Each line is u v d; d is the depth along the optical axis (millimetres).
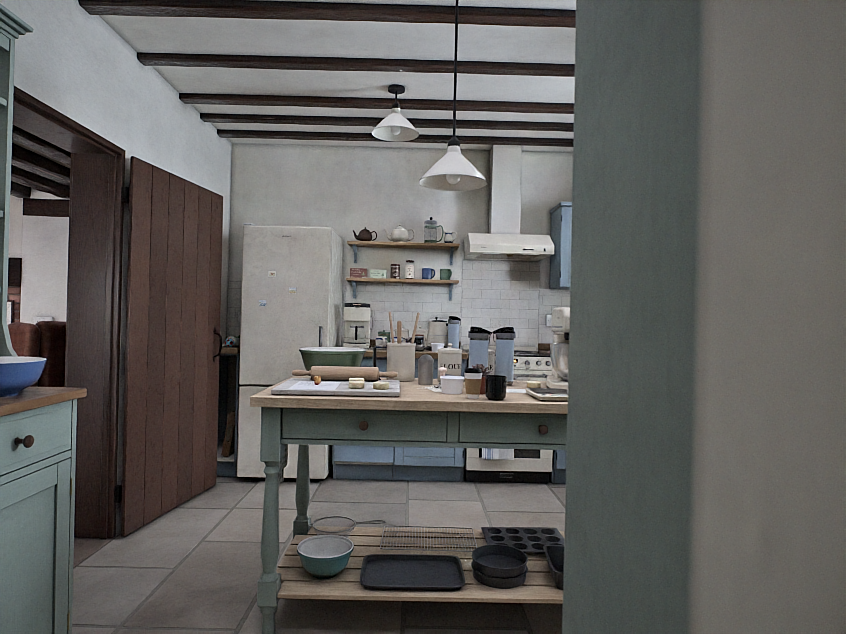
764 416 152
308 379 2279
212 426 3634
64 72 2318
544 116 3697
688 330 398
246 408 3766
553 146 4326
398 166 4453
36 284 4423
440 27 2597
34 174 3925
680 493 403
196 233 3392
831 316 128
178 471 3256
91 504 2786
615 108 556
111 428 2788
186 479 3342
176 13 2459
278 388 1976
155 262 2996
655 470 446
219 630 2005
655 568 441
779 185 148
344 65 2938
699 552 191
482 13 2419
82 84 2445
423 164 4455
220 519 3093
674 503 412
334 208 4447
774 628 145
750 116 161
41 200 4421
